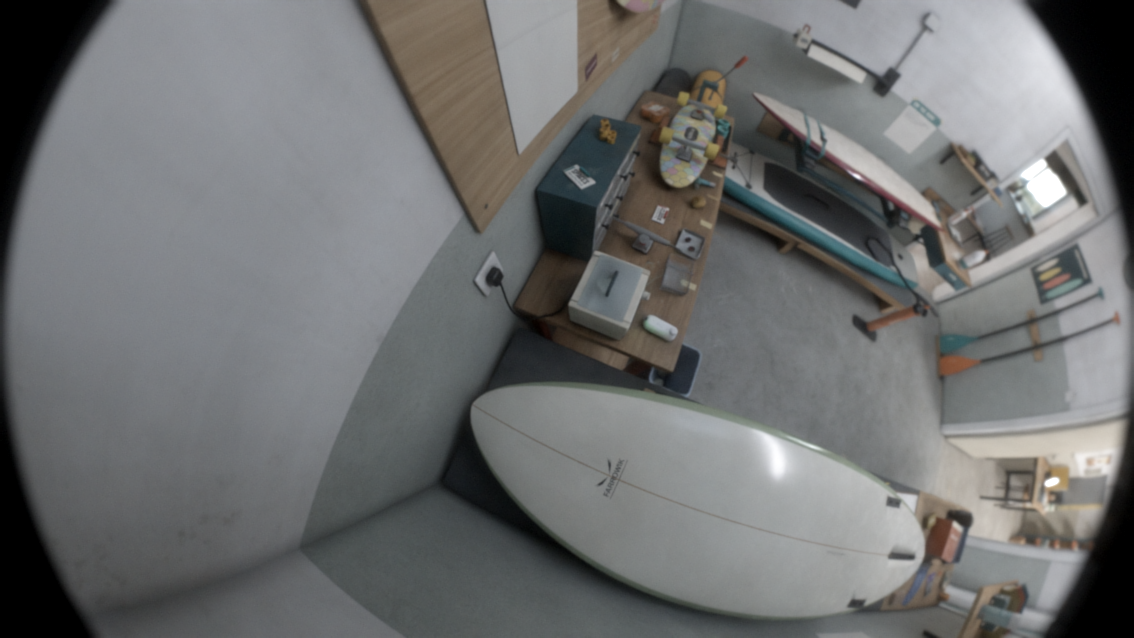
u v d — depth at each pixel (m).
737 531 0.495
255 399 0.186
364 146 0.207
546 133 0.507
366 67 0.159
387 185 0.258
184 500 0.104
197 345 0.121
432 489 0.698
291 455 0.242
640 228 0.784
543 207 0.657
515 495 0.591
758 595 0.437
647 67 1.010
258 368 0.184
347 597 0.239
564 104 0.504
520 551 0.590
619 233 0.860
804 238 1.557
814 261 1.811
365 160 0.216
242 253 0.141
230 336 0.150
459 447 0.776
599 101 0.707
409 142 0.254
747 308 1.710
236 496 0.165
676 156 0.864
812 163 1.077
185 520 0.100
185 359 0.111
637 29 0.636
